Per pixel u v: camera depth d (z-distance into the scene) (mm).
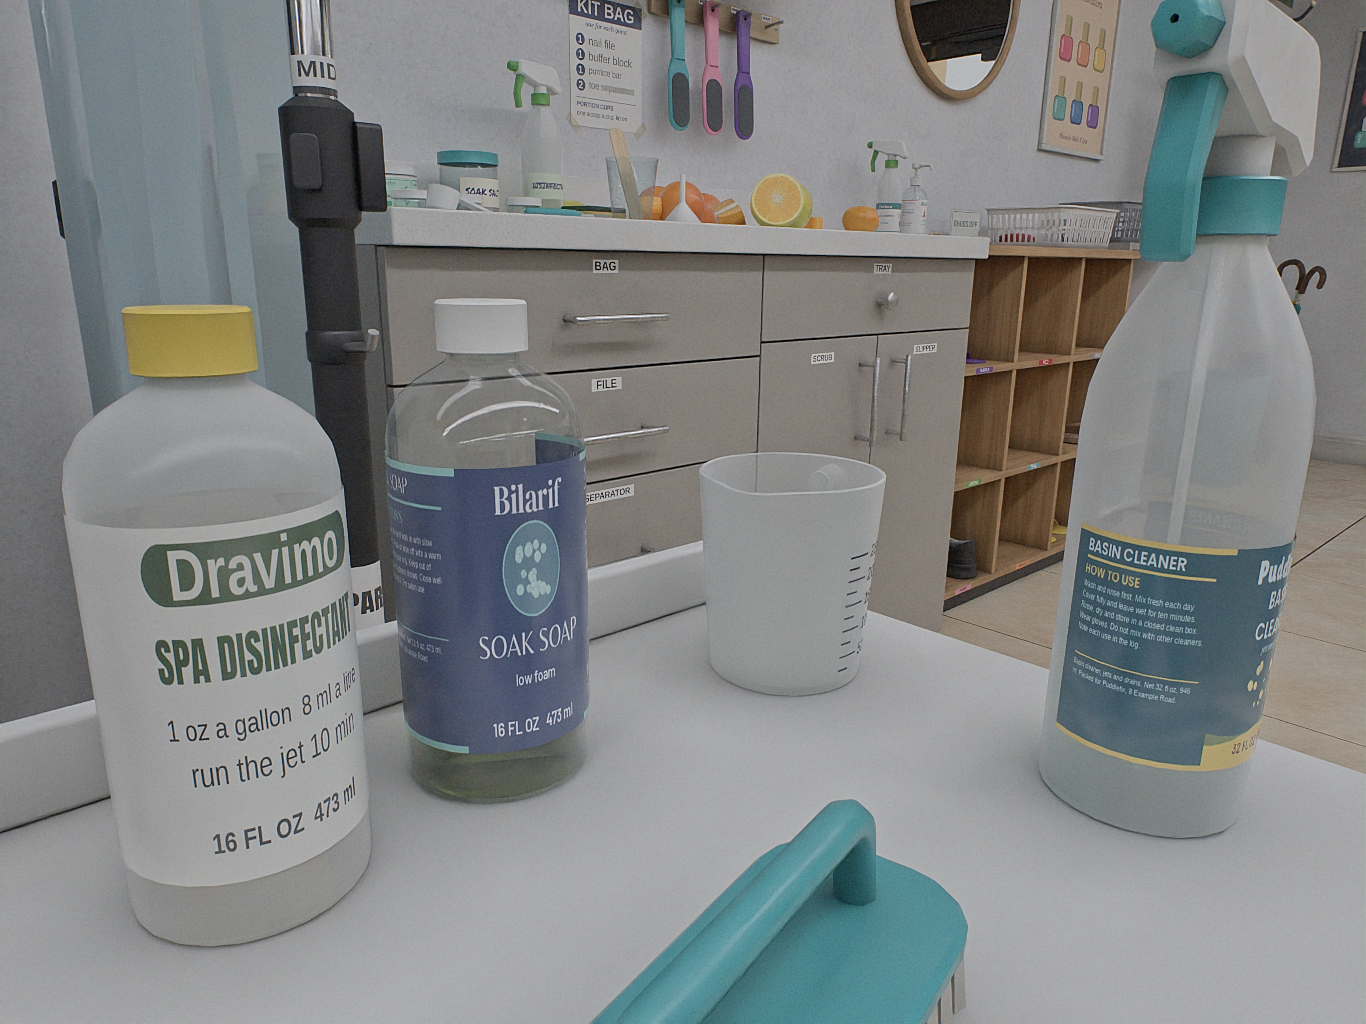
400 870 296
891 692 423
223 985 248
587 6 1681
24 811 315
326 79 532
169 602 233
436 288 1035
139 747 244
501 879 292
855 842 220
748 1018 201
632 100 1789
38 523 1267
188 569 232
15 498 1244
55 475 1269
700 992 169
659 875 295
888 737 383
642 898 284
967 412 2414
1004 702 415
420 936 267
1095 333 2741
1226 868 302
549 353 1155
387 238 973
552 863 300
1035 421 2607
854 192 2296
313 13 521
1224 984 253
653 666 447
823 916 232
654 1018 161
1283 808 336
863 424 1634
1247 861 306
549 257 1127
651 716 398
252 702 246
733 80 1955
